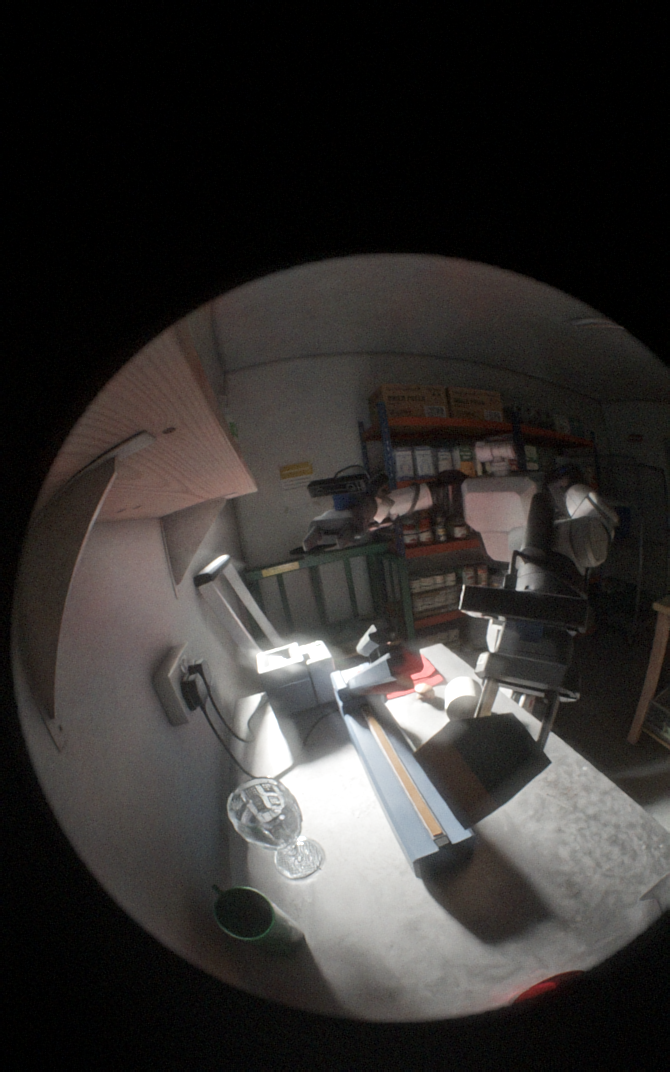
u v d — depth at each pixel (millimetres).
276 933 212
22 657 93
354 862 385
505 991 142
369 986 186
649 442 2027
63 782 116
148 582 443
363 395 1766
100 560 274
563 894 272
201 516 556
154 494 283
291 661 707
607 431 2497
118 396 51
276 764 591
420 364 1774
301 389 1614
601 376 1598
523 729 333
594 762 1458
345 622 1995
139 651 372
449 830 353
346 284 672
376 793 455
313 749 627
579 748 1585
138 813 231
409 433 1933
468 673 819
